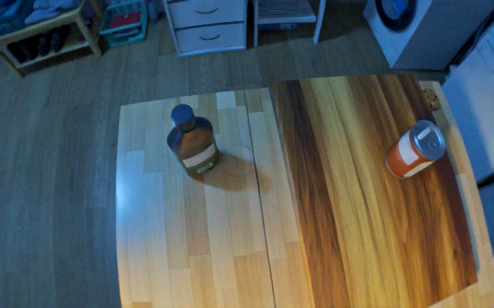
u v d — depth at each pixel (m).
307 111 0.558
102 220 1.371
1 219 1.321
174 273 0.465
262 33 1.869
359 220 0.479
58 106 1.632
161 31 1.871
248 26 1.893
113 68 1.744
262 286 0.463
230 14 1.518
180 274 0.465
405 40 1.524
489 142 1.041
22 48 1.491
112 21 1.755
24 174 1.443
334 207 0.487
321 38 1.872
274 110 0.575
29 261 1.244
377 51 1.855
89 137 1.549
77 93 1.669
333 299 0.428
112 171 1.475
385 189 0.501
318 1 2.038
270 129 0.574
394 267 0.446
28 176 1.440
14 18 1.236
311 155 0.523
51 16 1.329
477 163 1.143
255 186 0.530
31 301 1.157
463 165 0.556
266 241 0.495
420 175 0.513
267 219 0.507
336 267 0.448
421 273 0.440
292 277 0.469
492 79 0.961
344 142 0.535
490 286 0.446
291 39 1.855
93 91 1.674
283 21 1.672
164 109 0.585
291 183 0.505
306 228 0.473
